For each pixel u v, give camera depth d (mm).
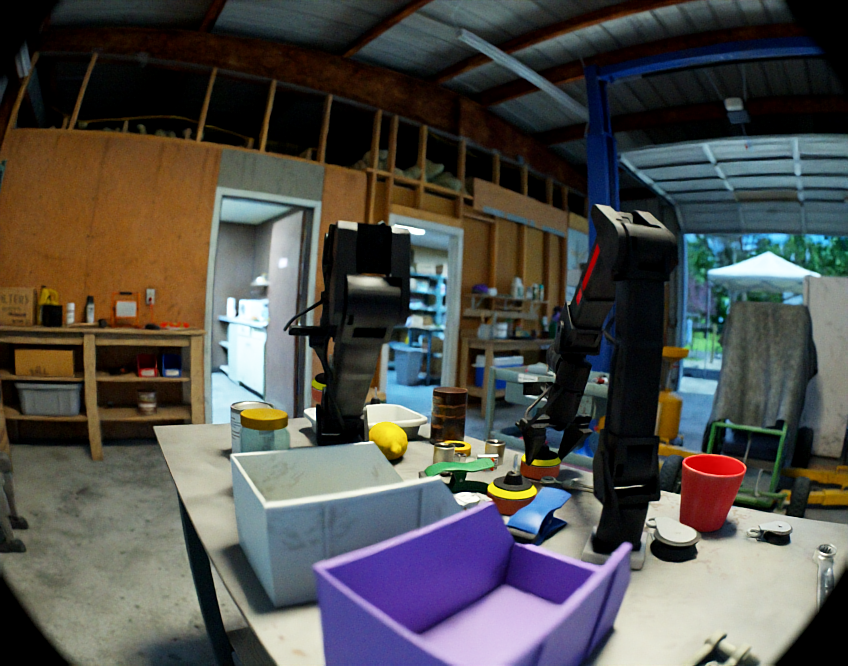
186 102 4910
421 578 327
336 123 6590
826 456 2648
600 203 3518
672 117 4590
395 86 4565
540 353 6378
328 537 379
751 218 5589
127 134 2732
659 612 330
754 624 257
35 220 2288
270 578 352
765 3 2059
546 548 504
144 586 1251
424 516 448
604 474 471
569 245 6584
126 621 1001
